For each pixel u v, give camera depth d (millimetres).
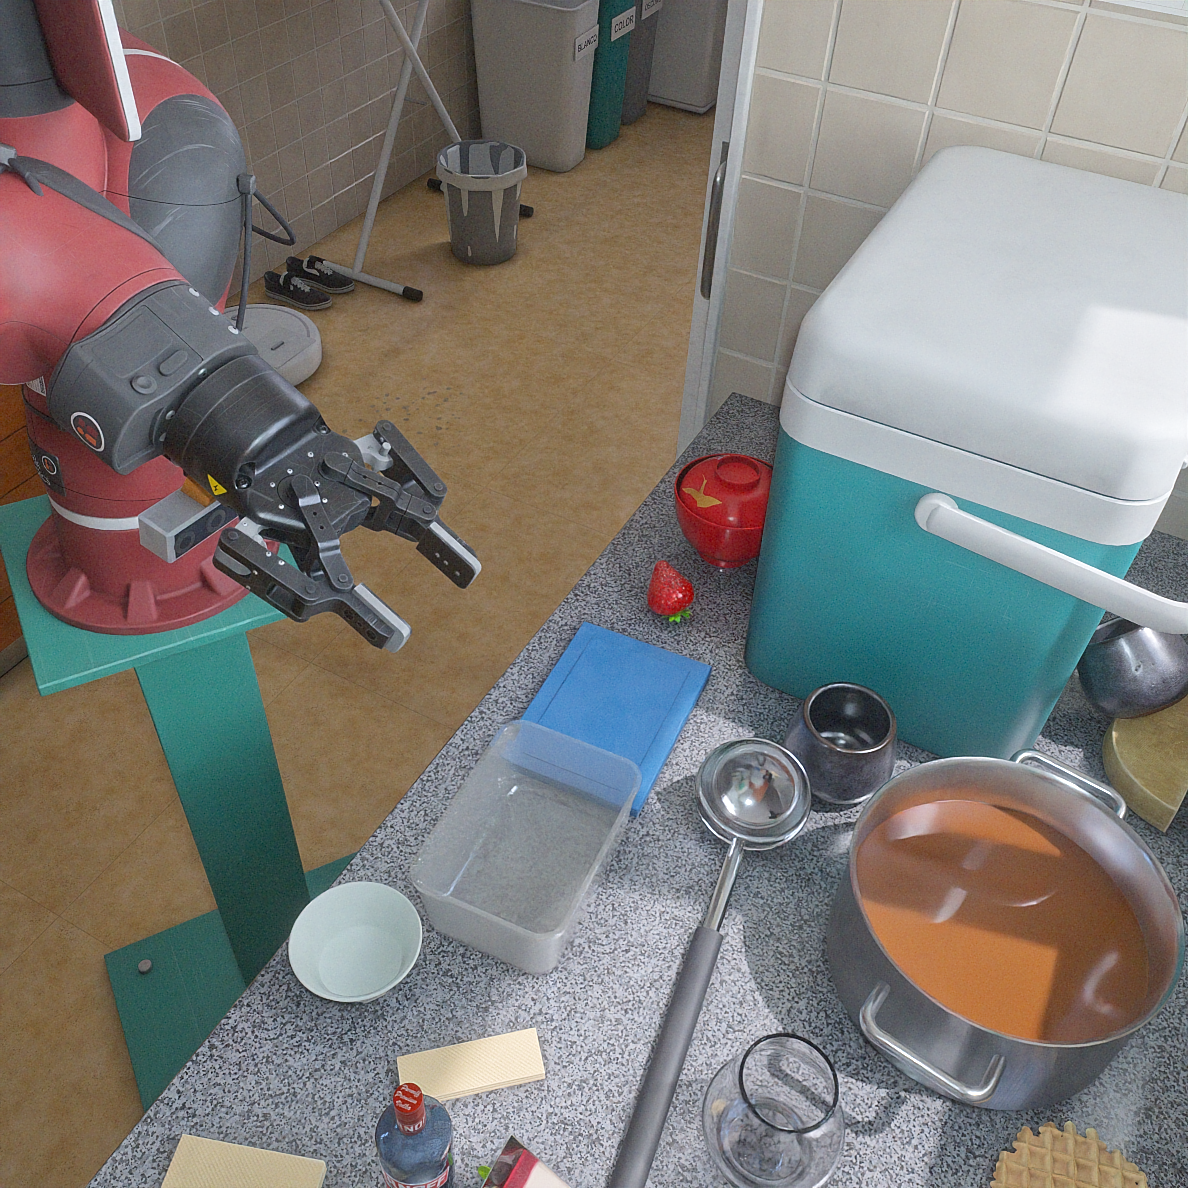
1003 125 994
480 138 3830
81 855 1805
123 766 1931
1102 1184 685
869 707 891
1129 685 883
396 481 673
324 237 3292
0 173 601
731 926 805
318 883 1772
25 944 1694
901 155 1050
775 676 955
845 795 857
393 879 822
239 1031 737
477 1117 705
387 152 3030
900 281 788
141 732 1985
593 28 3438
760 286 1202
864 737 914
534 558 2345
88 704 2025
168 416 611
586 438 2647
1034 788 796
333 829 1858
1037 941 744
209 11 2633
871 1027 668
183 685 1051
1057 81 952
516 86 3526
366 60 3180
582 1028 748
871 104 1035
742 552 1030
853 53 1016
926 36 979
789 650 927
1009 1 933
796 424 788
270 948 1389
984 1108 721
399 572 2299
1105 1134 712
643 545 1092
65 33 655
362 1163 683
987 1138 708
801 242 1150
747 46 1049
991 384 705
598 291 3133
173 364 596
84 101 686
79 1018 1617
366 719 2025
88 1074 1561
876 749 839
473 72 3660
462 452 2591
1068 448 700
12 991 1641
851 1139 704
